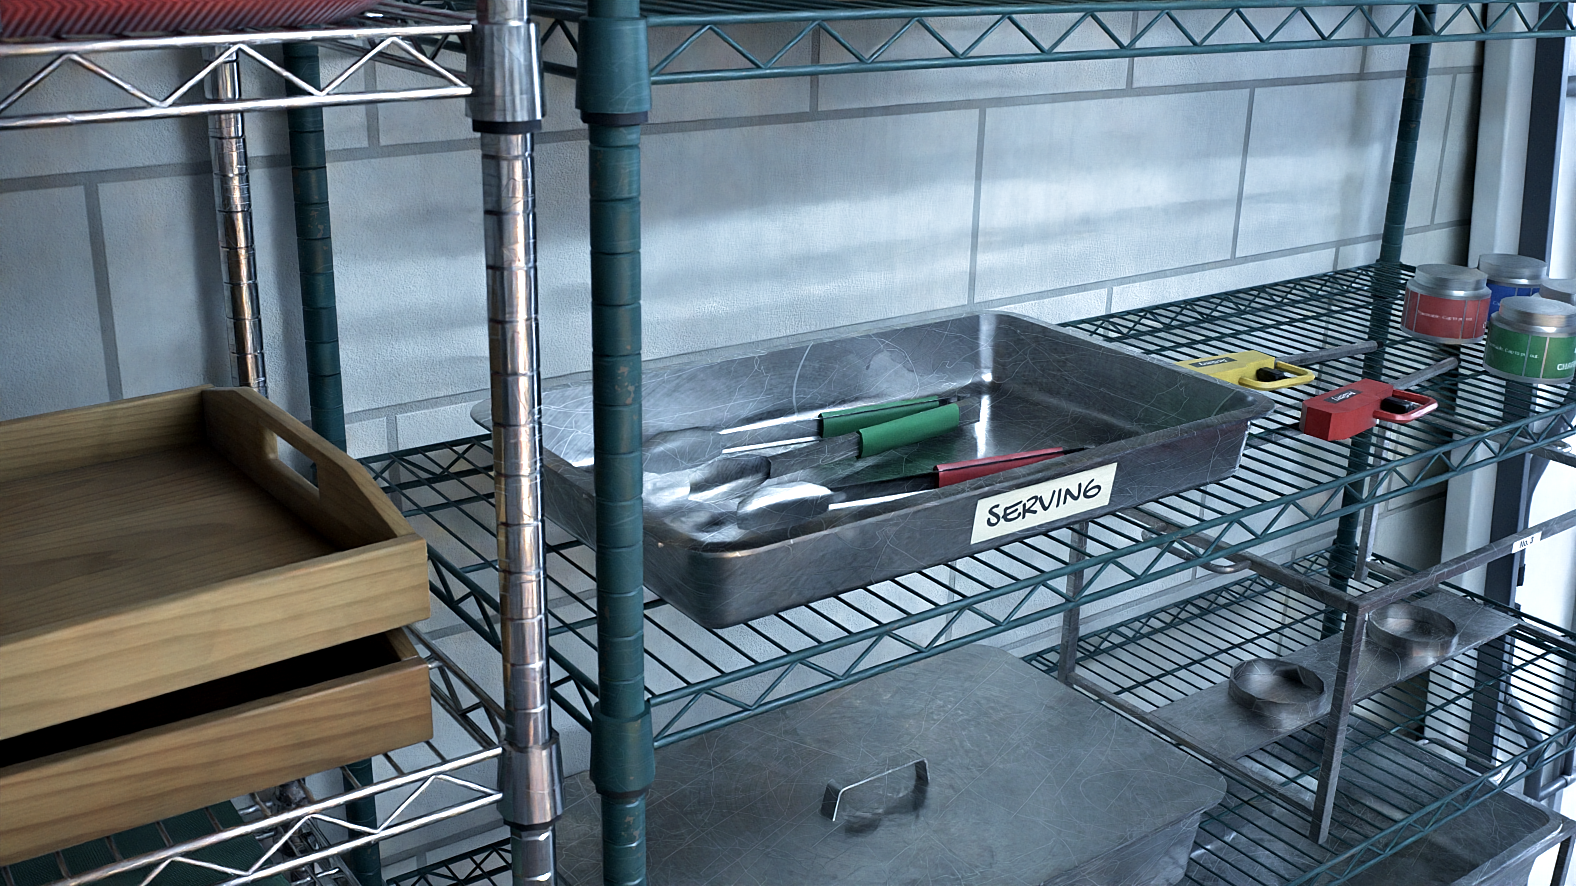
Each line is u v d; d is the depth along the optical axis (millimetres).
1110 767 1311
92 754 691
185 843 704
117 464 956
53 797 685
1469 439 1284
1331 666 1642
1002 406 1328
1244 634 2021
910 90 1428
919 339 1329
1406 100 1838
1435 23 1883
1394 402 1315
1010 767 1308
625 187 728
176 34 603
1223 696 1576
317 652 863
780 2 831
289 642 741
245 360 1090
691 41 738
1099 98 1576
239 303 1076
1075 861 1179
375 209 1160
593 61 705
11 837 678
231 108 620
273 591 728
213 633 715
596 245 739
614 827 846
